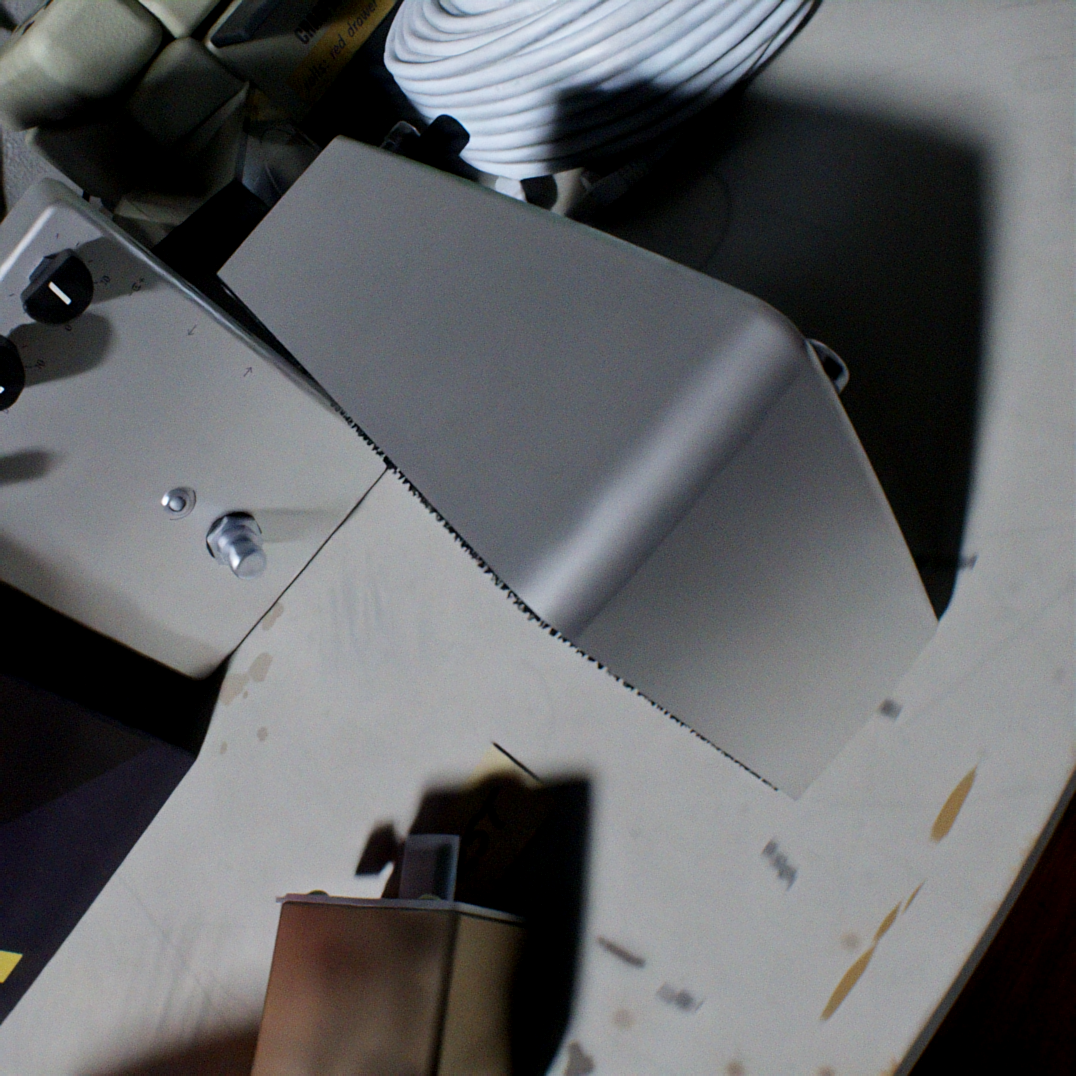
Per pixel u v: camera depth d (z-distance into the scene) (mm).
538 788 175
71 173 557
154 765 248
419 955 139
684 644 94
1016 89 173
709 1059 118
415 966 138
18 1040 233
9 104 469
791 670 108
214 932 211
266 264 170
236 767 243
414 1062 126
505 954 146
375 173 159
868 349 175
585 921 151
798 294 197
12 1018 242
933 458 152
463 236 128
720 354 85
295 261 162
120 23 355
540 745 182
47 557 234
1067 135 156
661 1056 124
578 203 254
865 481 97
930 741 125
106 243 210
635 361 92
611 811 162
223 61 377
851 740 136
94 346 218
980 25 189
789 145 223
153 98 364
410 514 252
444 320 120
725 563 91
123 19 355
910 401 162
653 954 138
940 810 117
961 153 178
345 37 400
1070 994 484
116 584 245
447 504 100
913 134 192
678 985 131
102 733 237
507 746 188
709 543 88
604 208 255
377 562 251
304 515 262
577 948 149
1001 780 111
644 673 94
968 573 135
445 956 136
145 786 248
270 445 249
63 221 204
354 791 209
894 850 119
